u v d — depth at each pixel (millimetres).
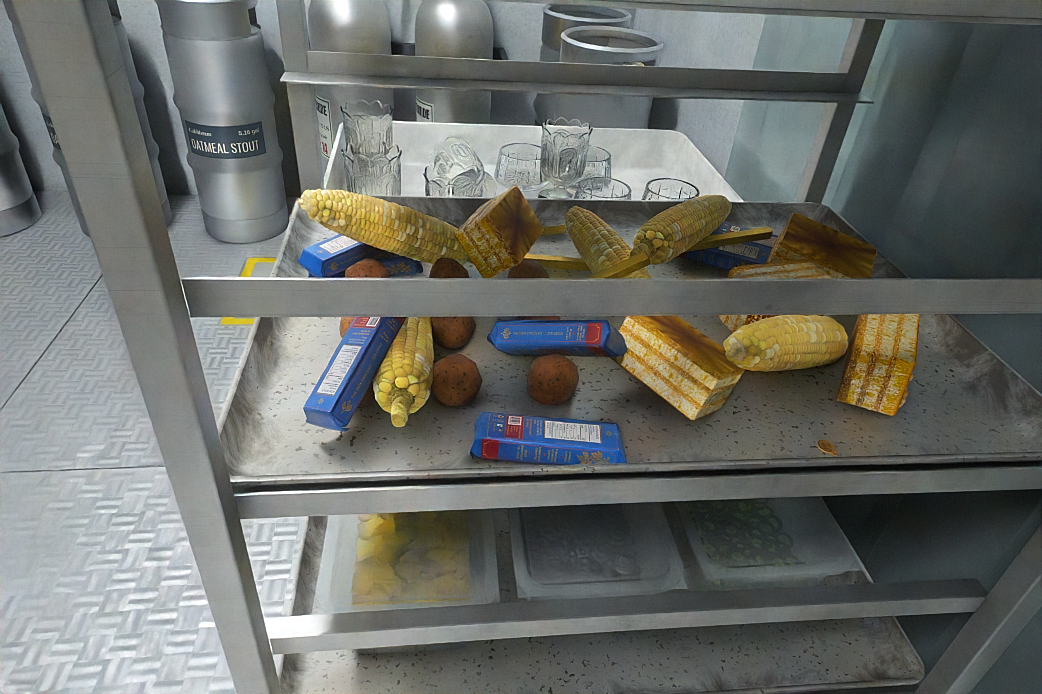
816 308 412
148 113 1940
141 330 344
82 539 1077
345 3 1641
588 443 504
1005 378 618
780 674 741
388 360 523
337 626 578
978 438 578
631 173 1400
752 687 723
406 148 1341
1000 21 328
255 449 512
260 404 548
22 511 1113
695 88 804
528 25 1913
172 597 1006
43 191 2032
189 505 418
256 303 369
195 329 1536
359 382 504
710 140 1417
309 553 807
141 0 1782
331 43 1675
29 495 1139
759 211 889
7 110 1899
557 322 572
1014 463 558
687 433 558
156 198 327
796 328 557
